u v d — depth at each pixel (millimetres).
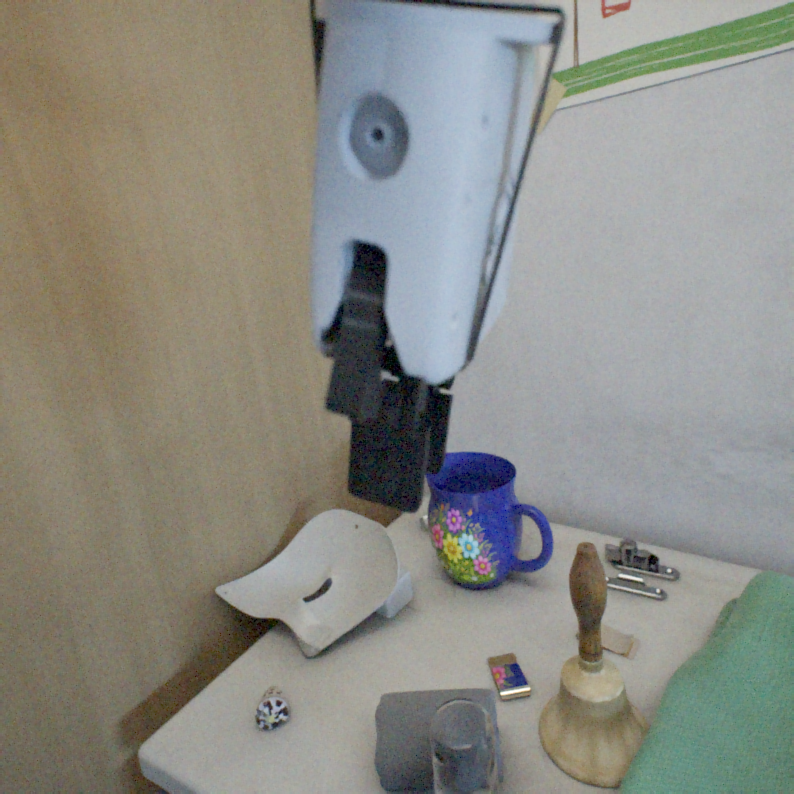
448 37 162
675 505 709
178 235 581
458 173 172
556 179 661
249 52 632
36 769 529
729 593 635
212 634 656
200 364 611
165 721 621
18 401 485
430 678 567
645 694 531
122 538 563
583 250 669
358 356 194
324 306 197
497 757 448
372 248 192
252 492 681
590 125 628
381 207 178
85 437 527
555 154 653
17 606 500
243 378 656
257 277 660
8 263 472
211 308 616
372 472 252
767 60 545
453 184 173
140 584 582
